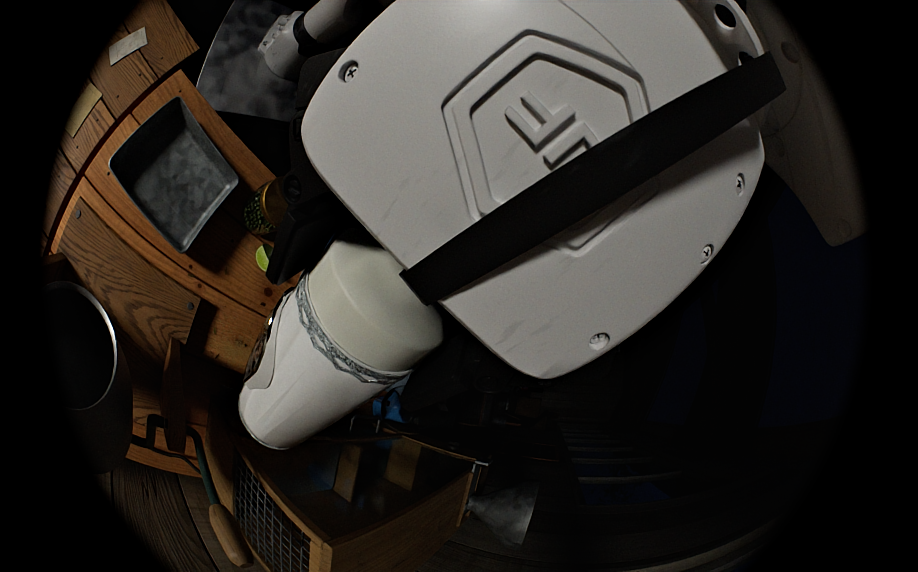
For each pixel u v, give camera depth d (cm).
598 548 21.1
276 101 35.1
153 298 13.9
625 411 250.8
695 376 132.8
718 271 147.5
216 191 23.9
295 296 8.6
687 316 207.3
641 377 263.9
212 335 23.9
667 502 30.0
